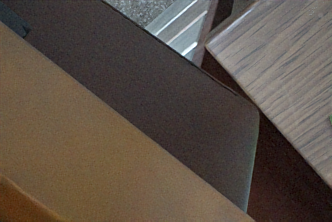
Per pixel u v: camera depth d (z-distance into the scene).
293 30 0.457
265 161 0.546
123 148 0.072
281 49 0.464
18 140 0.055
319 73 0.467
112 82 0.166
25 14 0.167
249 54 0.468
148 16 1.214
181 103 0.179
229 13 0.786
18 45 0.075
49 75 0.074
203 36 0.664
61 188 0.053
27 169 0.052
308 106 0.477
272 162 0.559
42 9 0.175
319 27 0.454
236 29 0.462
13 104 0.060
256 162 0.527
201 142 0.169
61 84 0.074
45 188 0.051
